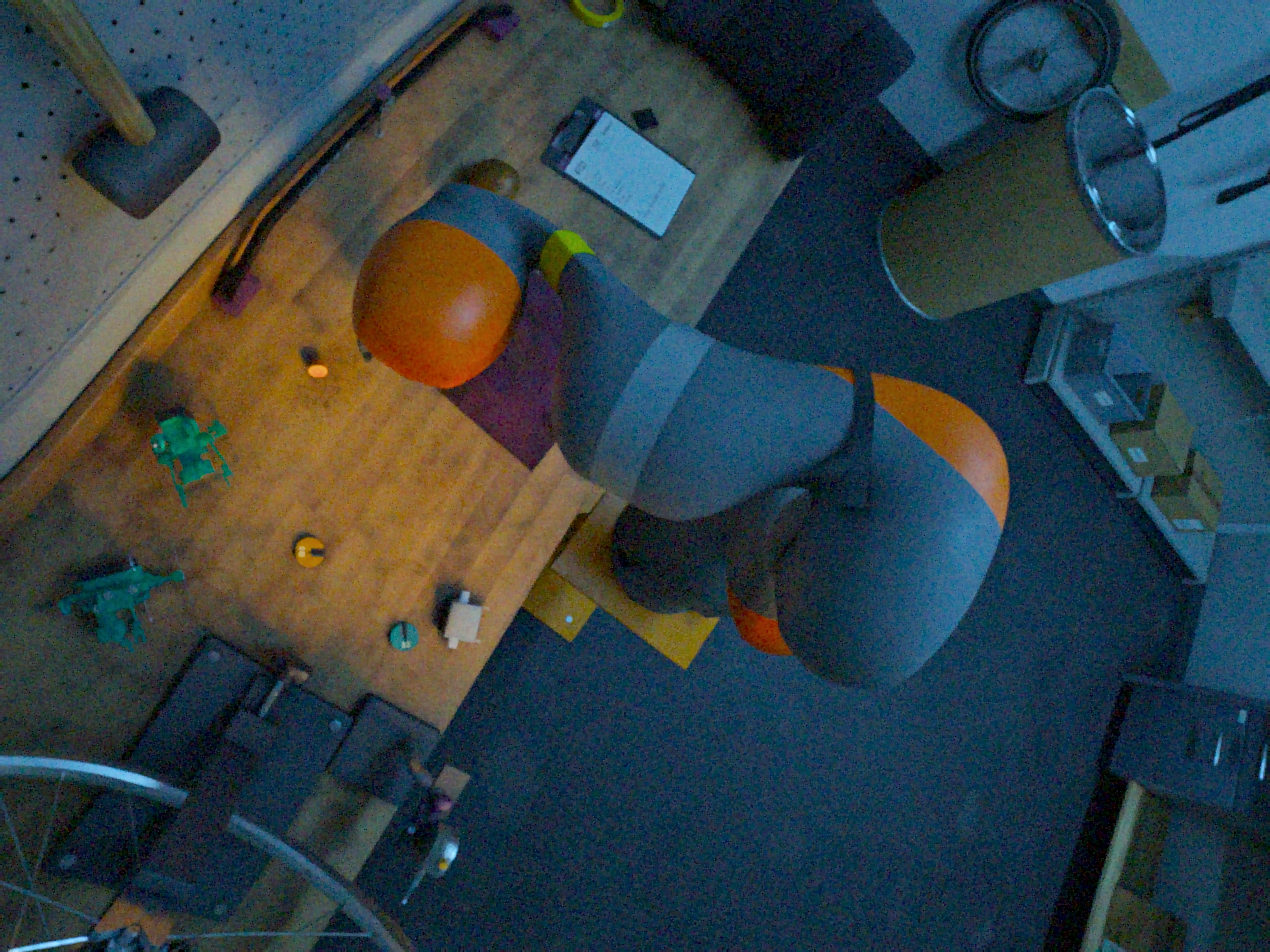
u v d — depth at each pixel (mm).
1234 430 2850
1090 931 2587
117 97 369
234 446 781
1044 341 2863
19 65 356
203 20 447
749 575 762
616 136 1046
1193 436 3036
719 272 1114
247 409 791
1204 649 3301
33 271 460
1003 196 1963
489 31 954
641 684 1956
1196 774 2592
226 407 780
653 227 1061
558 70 1014
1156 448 2782
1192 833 2873
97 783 590
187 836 483
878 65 923
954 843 2501
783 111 1089
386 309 416
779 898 2111
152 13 406
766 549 651
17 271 446
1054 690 2848
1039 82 2080
